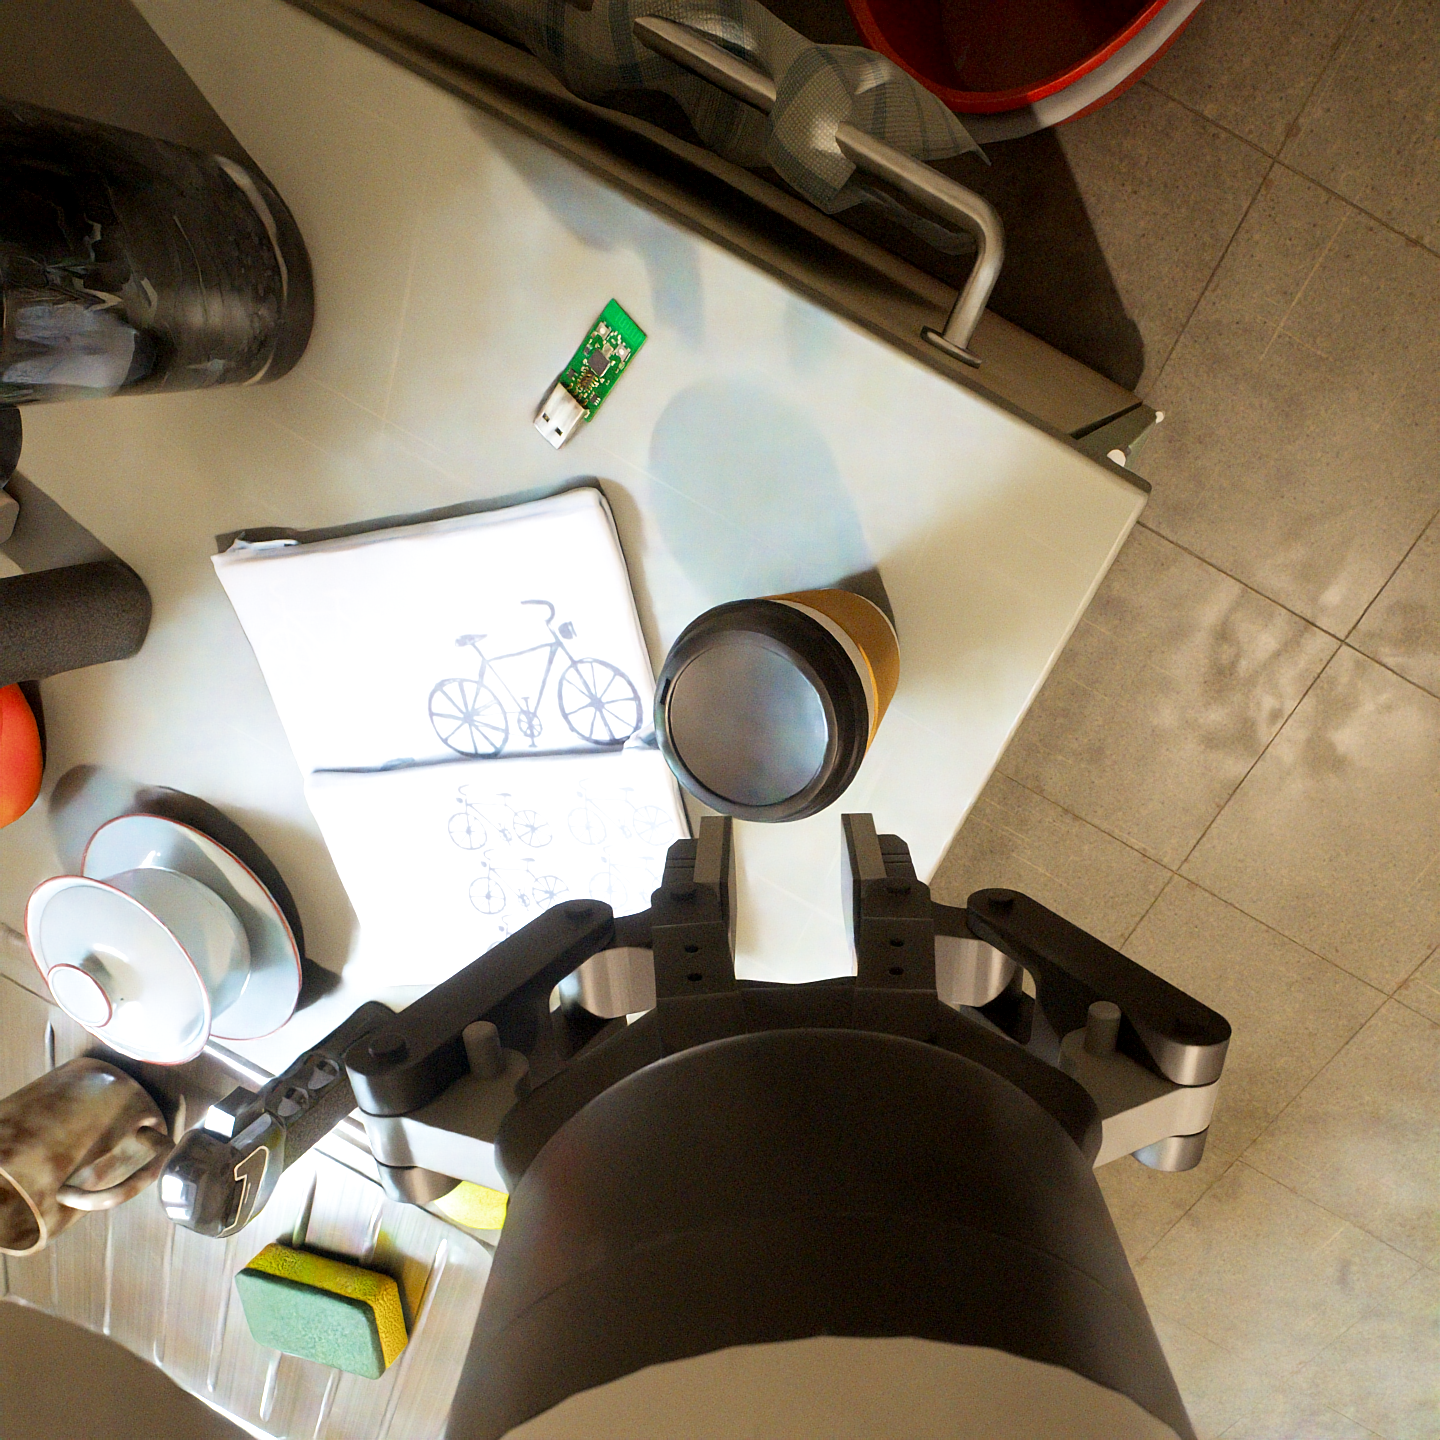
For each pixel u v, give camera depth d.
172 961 0.491
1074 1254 0.099
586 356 0.373
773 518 0.386
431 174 0.358
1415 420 1.008
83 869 0.541
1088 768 1.256
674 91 0.438
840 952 0.472
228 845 0.532
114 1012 0.506
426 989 0.546
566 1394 0.082
